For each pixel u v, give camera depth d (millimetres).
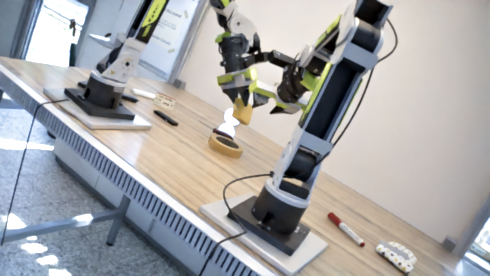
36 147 2721
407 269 904
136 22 1029
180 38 2113
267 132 1614
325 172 1496
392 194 1370
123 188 824
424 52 1283
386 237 1107
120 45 1033
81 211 2260
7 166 2343
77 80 1256
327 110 780
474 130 1214
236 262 691
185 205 780
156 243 2245
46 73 1190
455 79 1236
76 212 2230
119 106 1083
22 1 3653
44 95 1009
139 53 1014
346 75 759
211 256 722
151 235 2179
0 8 3867
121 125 1006
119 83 1016
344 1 1416
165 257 2200
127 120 1053
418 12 1282
